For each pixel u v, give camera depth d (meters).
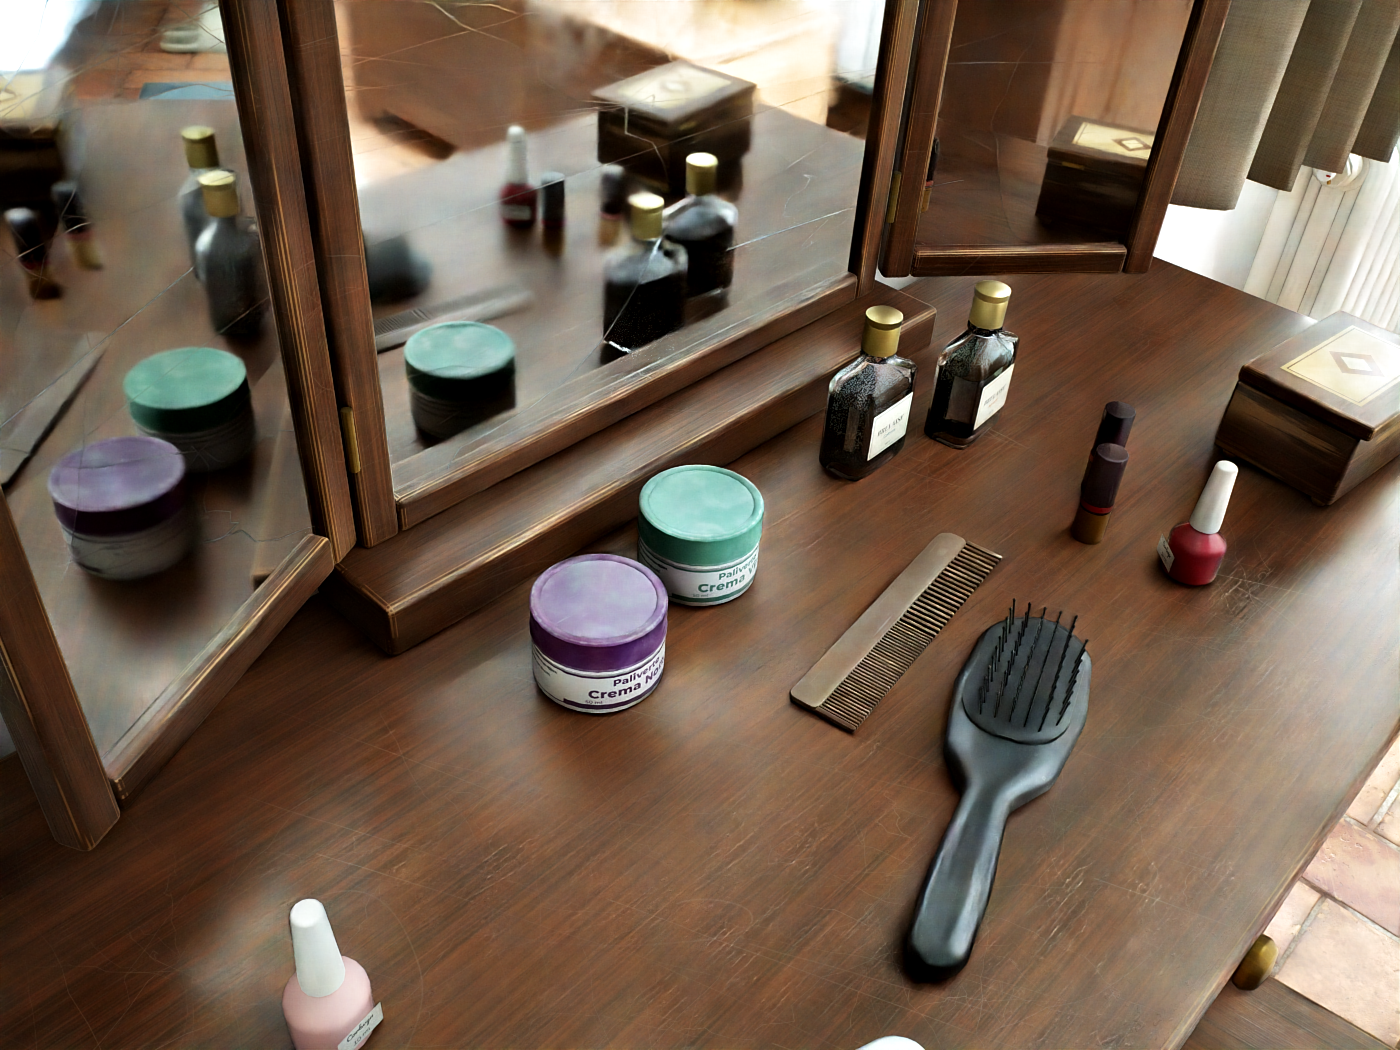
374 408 0.623
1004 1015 0.520
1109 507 0.750
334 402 0.599
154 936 0.524
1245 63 0.994
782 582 0.723
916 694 0.660
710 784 0.605
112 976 0.509
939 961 0.520
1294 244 1.600
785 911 0.552
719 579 0.690
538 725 0.627
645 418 0.782
